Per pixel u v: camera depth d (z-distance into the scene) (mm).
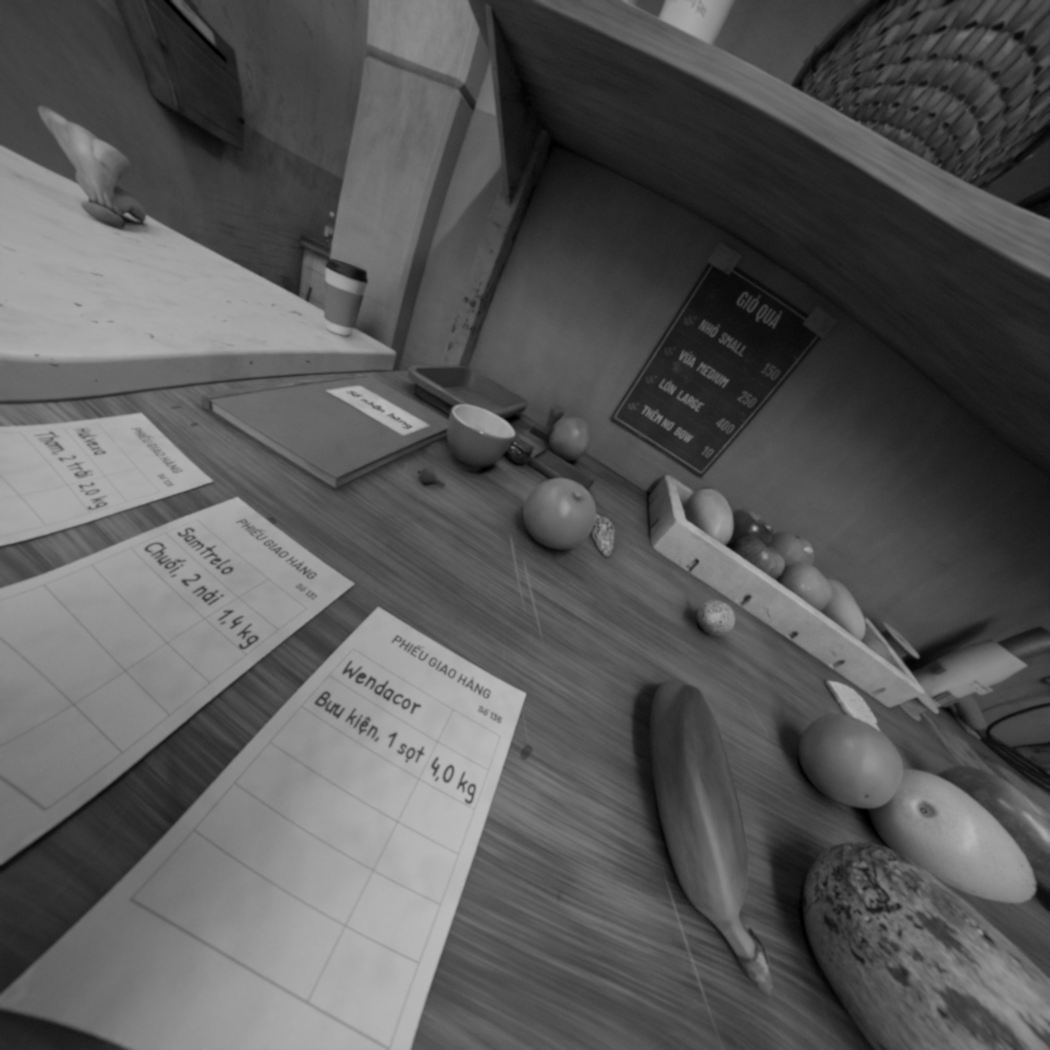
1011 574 440
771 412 481
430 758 136
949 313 256
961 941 101
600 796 156
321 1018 68
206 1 1077
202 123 1129
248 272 556
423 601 199
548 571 282
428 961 85
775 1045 101
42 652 92
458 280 544
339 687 140
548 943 101
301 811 102
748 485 545
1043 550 410
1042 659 478
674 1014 96
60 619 101
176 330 287
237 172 1404
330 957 77
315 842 97
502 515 315
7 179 377
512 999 86
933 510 449
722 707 249
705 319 452
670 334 478
